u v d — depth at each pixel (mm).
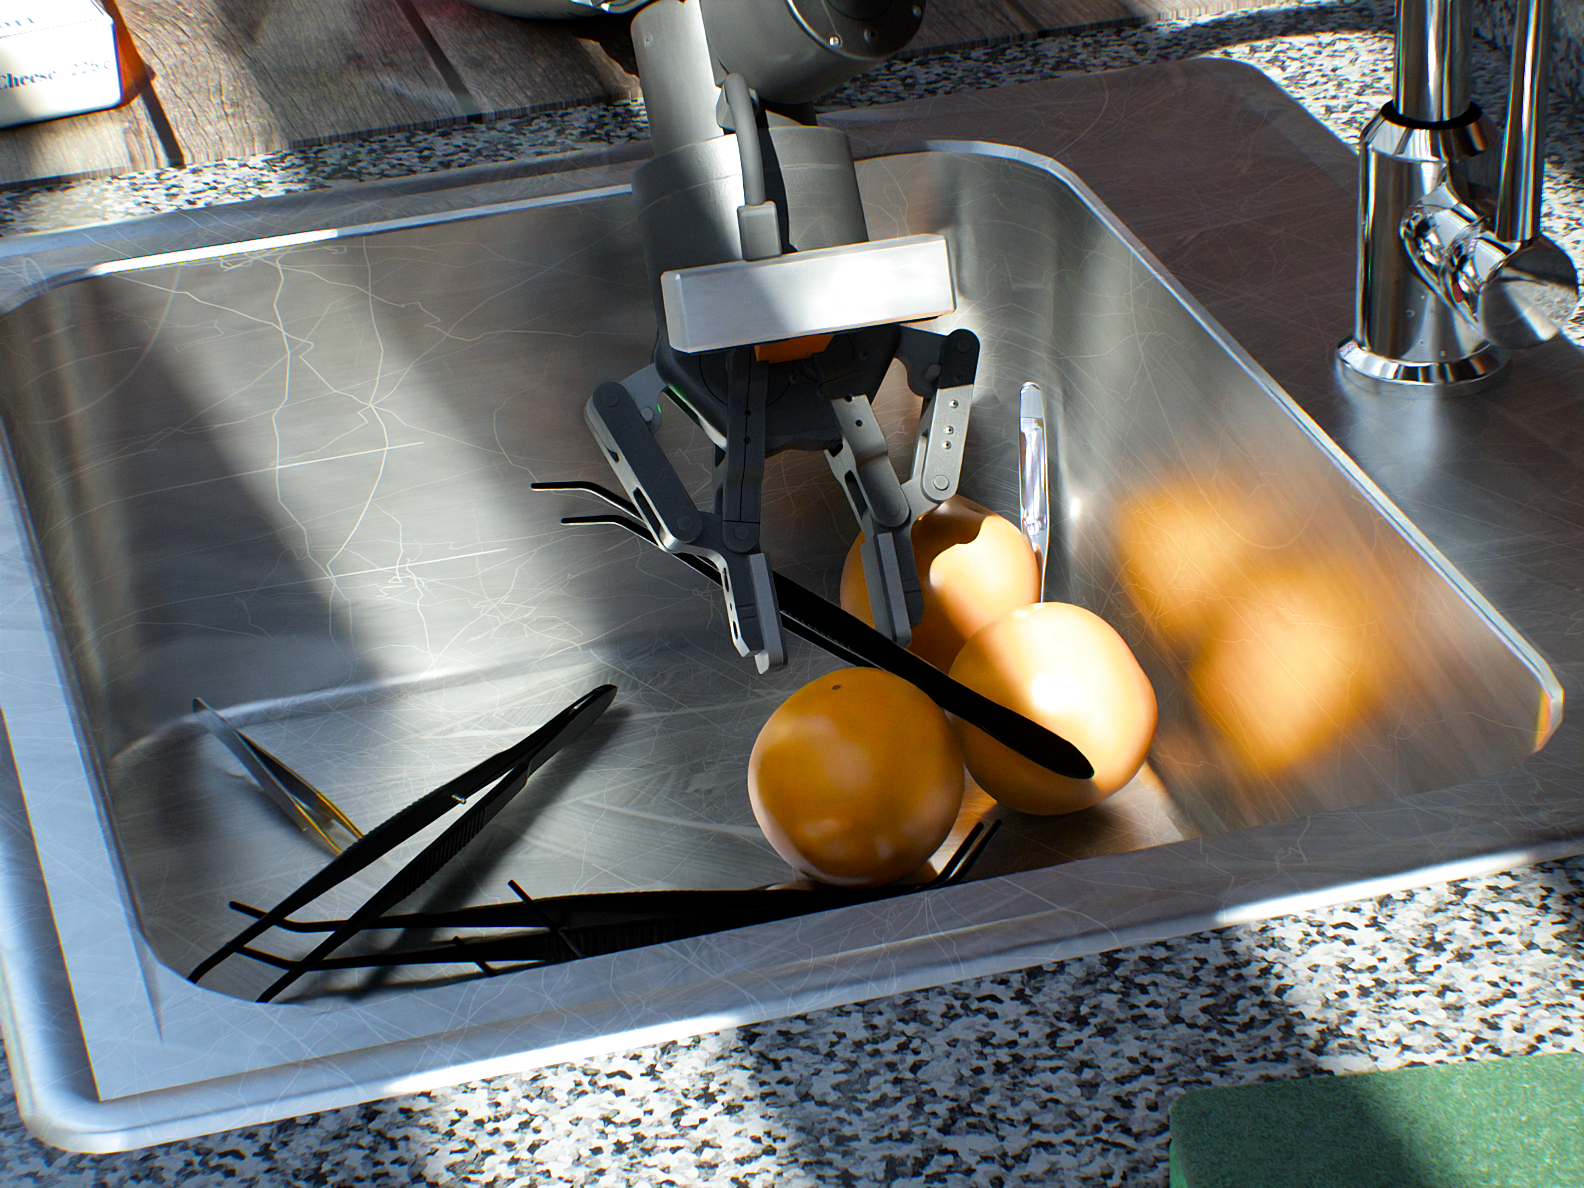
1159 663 1355
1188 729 1335
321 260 1375
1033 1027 942
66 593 1375
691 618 1467
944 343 1357
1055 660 1310
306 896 1293
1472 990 948
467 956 1279
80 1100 926
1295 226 1341
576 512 1437
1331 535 1202
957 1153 900
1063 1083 922
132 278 1358
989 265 1432
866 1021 947
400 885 1301
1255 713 1276
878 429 1341
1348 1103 856
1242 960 963
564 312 1407
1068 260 1397
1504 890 985
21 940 986
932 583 1385
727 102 1318
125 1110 921
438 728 1418
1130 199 1367
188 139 1451
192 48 1533
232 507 1400
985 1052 934
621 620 1459
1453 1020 937
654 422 1340
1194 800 1337
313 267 1375
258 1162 908
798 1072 930
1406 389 1221
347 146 1446
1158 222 1349
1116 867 997
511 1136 913
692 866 1331
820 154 1337
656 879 1325
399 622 1434
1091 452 1396
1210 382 1282
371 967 1286
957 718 1325
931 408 1357
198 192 1414
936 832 1295
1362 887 985
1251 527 1262
